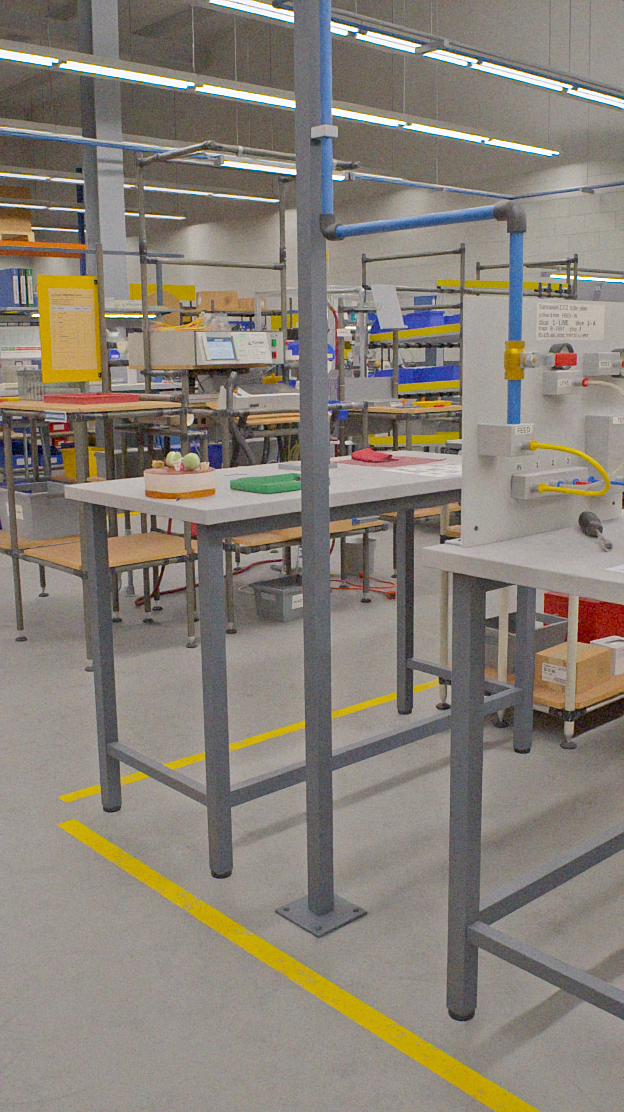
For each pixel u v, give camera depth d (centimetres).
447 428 748.4
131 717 346.2
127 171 1852.4
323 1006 191.1
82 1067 174.6
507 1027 184.0
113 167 908.8
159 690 373.7
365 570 497.7
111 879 239.0
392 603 497.3
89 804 279.3
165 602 505.0
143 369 487.1
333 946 210.9
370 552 558.2
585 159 1172.0
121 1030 184.5
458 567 168.1
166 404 403.6
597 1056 175.6
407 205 1367.6
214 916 222.7
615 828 216.3
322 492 205.3
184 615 479.7
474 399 169.1
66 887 235.4
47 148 2050.1
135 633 449.9
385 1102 165.6
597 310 188.1
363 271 686.1
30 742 324.5
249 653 418.2
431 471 279.9
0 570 584.5
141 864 245.9
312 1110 164.1
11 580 558.3
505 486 177.2
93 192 925.1
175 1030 184.5
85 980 199.7
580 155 1176.0
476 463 171.5
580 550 169.2
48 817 271.5
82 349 444.5
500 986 196.3
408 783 290.7
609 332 191.5
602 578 148.5
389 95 1374.7
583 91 872.4
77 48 1679.5
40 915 223.4
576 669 319.3
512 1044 179.4
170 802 280.2
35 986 197.7
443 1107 164.2
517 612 304.8
